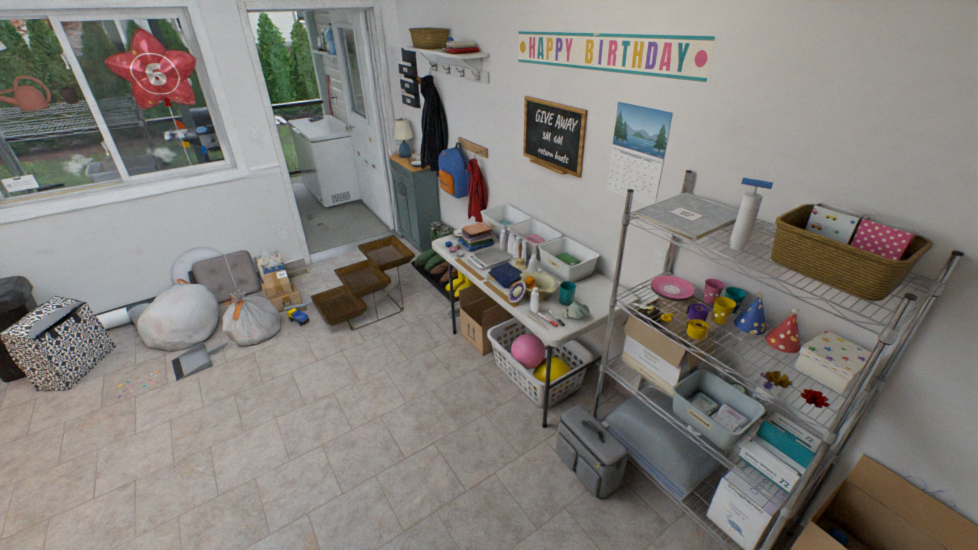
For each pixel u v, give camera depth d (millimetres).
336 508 2132
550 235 2772
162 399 2730
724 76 1671
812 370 1522
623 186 2226
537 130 2626
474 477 2262
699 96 1773
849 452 1708
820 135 1475
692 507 2116
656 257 2187
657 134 1977
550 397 2564
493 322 2942
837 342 1536
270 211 3730
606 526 2045
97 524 2080
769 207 1679
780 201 1641
